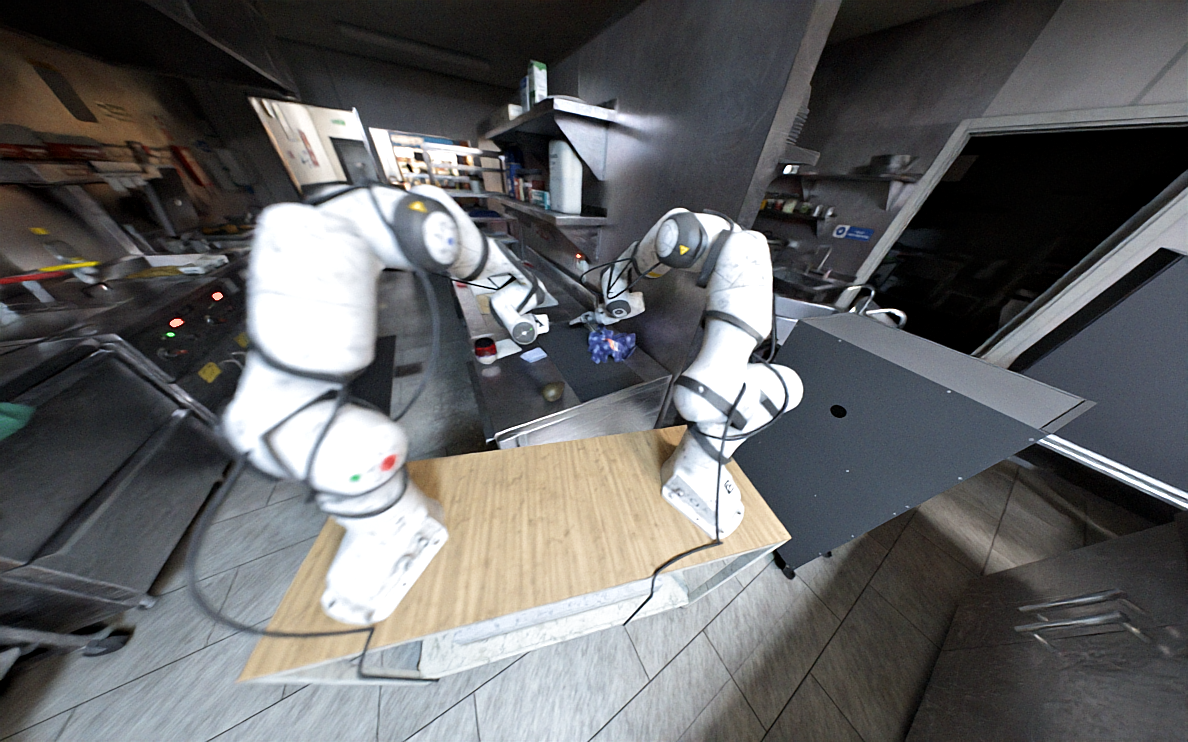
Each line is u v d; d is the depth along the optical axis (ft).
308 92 10.293
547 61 9.739
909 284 16.532
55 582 2.522
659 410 3.768
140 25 6.514
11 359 2.740
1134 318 2.605
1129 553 2.534
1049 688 2.135
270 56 6.843
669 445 2.590
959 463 2.166
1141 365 2.625
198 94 9.205
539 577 1.658
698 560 1.793
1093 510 5.349
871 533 4.698
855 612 3.761
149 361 3.589
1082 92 4.648
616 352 3.429
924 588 4.052
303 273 0.895
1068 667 2.158
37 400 2.583
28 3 5.307
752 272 1.375
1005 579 3.346
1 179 3.533
